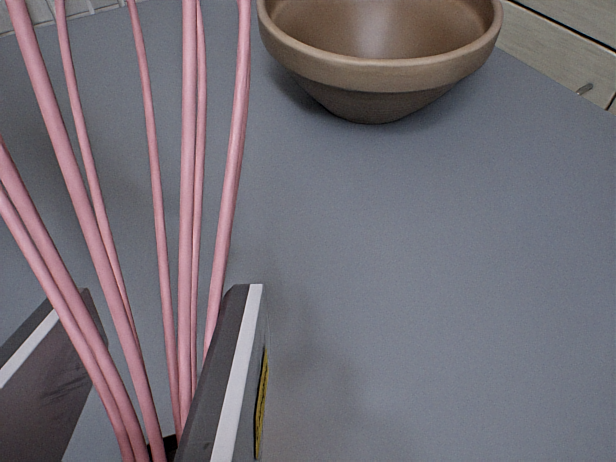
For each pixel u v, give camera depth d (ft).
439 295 1.377
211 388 0.248
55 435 0.303
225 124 1.888
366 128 1.878
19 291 1.376
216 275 0.316
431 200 1.625
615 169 1.733
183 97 0.270
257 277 1.413
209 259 1.455
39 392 0.287
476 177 1.700
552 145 1.818
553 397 1.186
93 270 1.426
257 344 0.303
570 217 1.578
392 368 1.232
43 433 0.290
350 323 1.316
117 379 0.284
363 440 1.116
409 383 1.206
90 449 1.100
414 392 1.191
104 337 0.374
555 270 1.438
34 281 1.399
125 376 1.213
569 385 1.206
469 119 1.920
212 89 2.045
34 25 3.356
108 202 1.608
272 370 1.226
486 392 1.193
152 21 2.433
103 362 0.278
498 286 1.399
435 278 1.416
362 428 1.134
